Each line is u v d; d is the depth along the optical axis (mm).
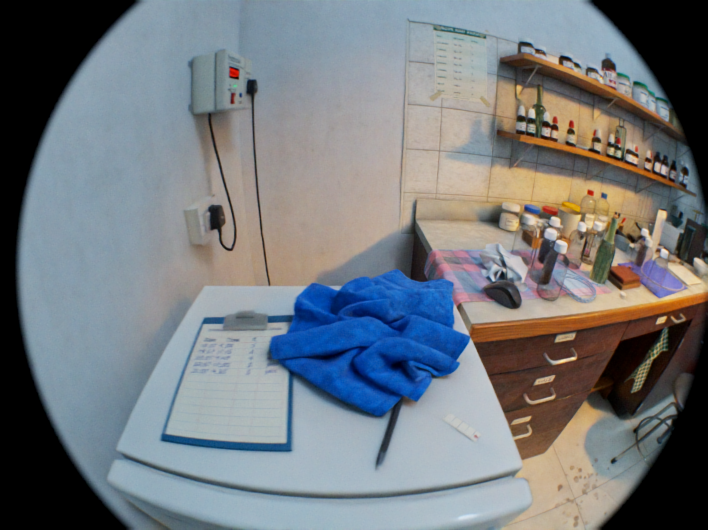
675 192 1031
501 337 580
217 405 316
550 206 1079
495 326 565
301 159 973
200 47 532
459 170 1011
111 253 356
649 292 649
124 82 312
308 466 265
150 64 367
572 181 1028
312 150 961
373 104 898
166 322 524
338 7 728
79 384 253
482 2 708
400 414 328
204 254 719
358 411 332
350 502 240
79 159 257
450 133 949
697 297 616
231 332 437
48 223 214
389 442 289
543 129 816
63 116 202
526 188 1044
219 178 793
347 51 808
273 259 1138
